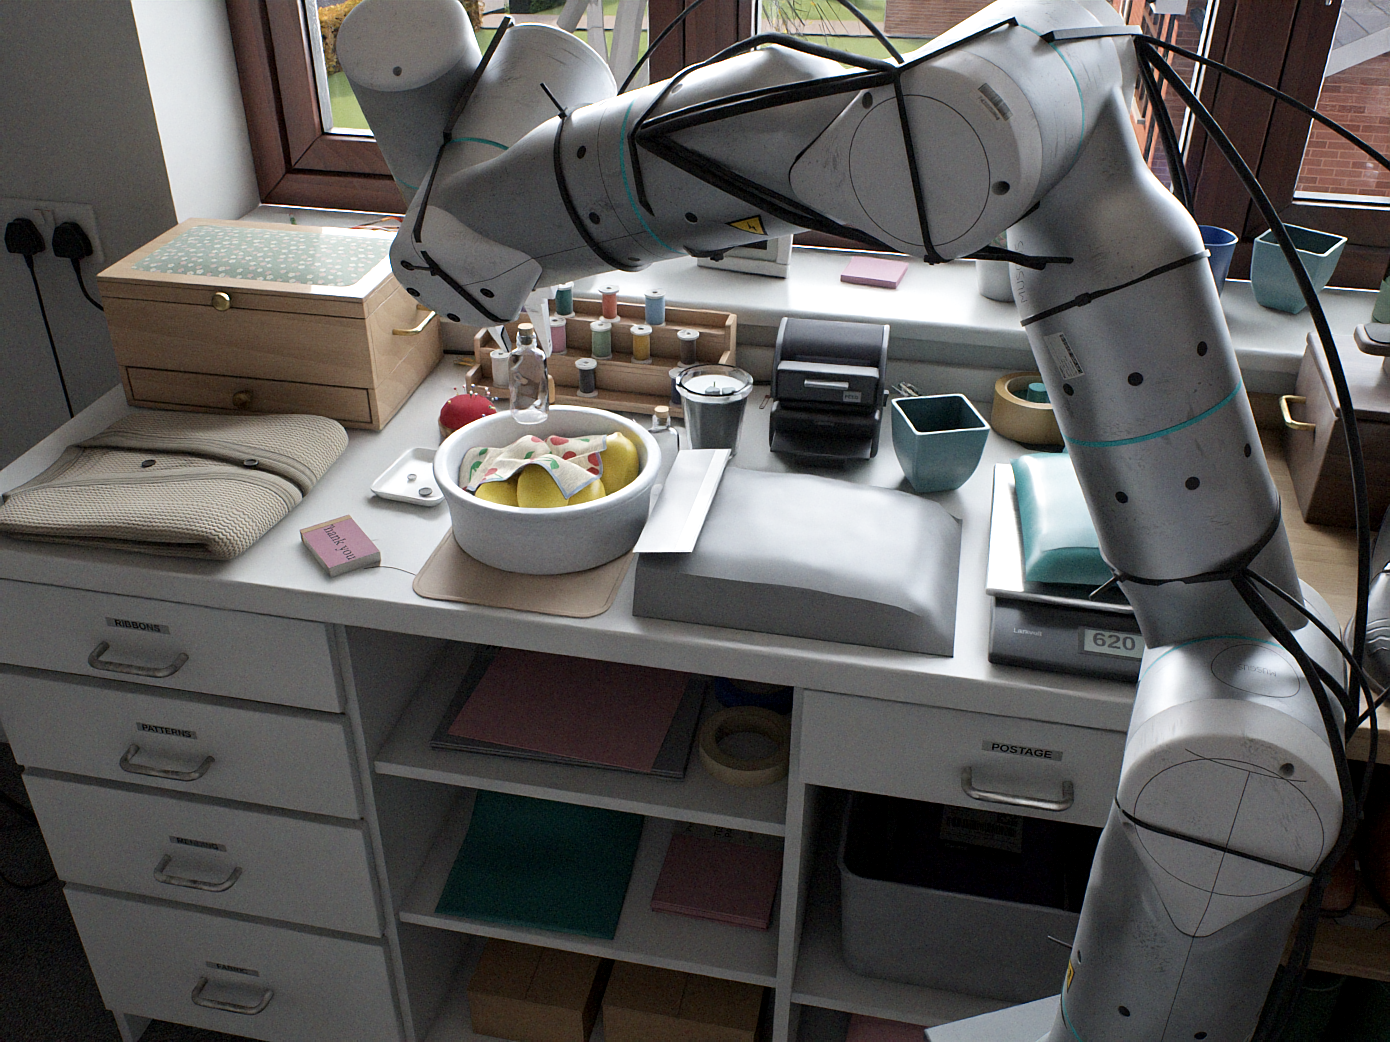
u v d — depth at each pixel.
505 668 1.597
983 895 1.542
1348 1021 1.617
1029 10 0.669
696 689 1.567
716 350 1.631
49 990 1.959
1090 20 0.682
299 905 1.592
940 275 1.751
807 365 1.489
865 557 1.256
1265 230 1.711
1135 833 0.744
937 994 1.533
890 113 0.622
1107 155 0.686
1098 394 0.713
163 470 1.420
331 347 1.527
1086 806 1.254
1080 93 0.654
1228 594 0.754
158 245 1.627
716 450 1.406
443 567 1.327
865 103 0.633
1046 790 1.254
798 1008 1.737
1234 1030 0.824
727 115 0.679
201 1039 1.888
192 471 1.406
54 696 1.484
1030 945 1.450
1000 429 1.577
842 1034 1.777
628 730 1.500
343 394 1.559
